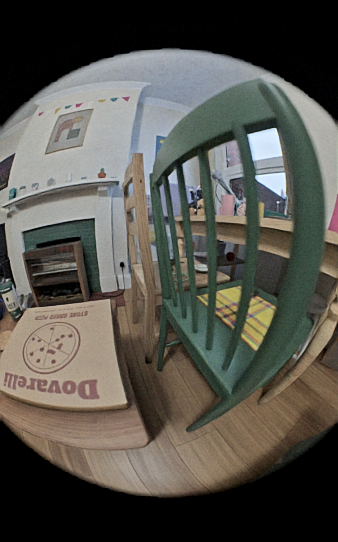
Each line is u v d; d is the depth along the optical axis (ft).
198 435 0.906
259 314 1.220
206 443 0.758
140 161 1.130
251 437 0.659
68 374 0.513
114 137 2.893
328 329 0.582
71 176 2.716
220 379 0.643
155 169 0.917
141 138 4.029
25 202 2.331
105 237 4.000
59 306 1.125
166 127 4.101
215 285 0.647
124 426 0.384
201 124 0.313
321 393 0.668
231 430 0.888
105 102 1.862
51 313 0.995
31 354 0.513
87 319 1.024
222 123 0.243
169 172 0.705
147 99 2.811
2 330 0.622
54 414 0.280
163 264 1.382
